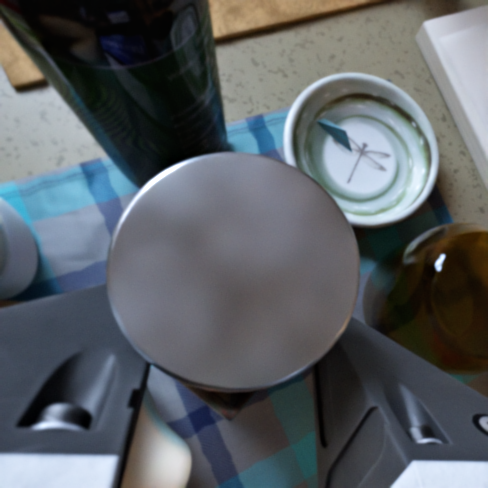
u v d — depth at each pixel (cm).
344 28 28.4
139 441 15.2
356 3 28.5
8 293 20.0
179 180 6.7
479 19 29.7
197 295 6.6
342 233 7.4
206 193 6.8
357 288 7.4
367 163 26.4
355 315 25.7
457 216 29.0
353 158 26.1
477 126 28.3
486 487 6.1
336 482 8.3
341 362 9.1
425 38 28.8
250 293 6.8
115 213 22.6
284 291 7.0
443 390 8.8
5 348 5.7
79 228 22.0
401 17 29.9
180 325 6.4
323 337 7.1
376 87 26.0
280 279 7.0
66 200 22.0
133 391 5.9
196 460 22.0
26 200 21.4
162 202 6.6
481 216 29.5
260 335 6.8
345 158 26.0
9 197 21.2
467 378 27.4
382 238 26.9
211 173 6.9
